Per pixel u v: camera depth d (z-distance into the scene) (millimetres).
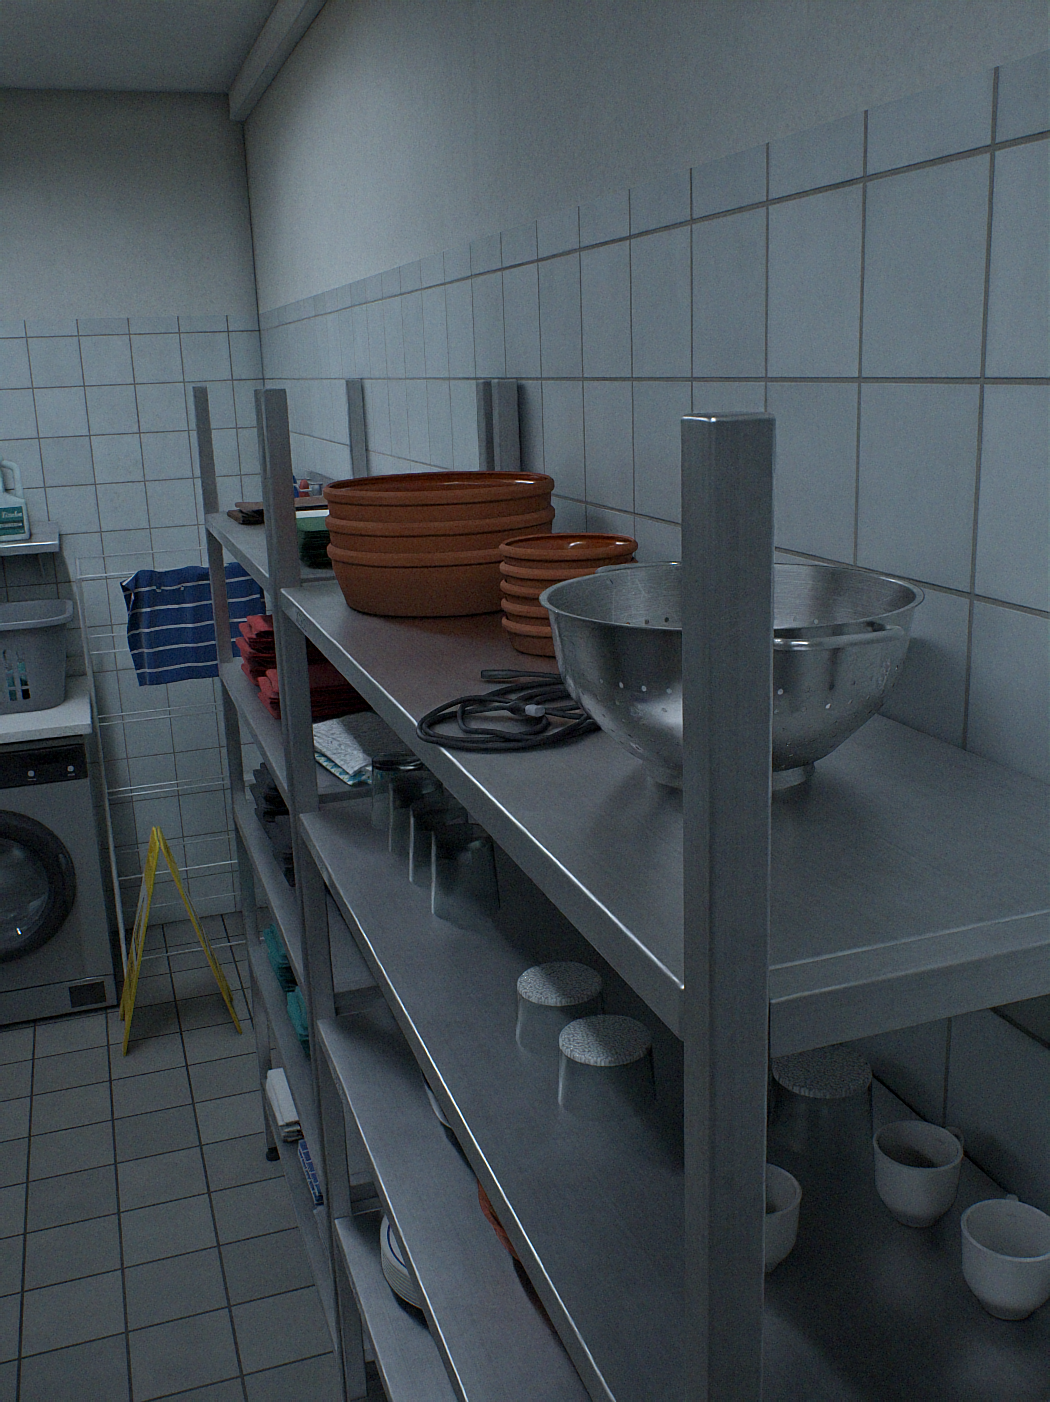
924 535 964
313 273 3136
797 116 1060
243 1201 2924
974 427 896
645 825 807
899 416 976
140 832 4330
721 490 514
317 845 1689
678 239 1288
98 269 3902
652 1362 797
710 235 1224
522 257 1723
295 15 2765
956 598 937
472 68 1829
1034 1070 913
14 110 3731
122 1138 3181
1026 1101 925
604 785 885
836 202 1022
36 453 3960
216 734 4342
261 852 2558
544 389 1701
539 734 1011
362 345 2710
